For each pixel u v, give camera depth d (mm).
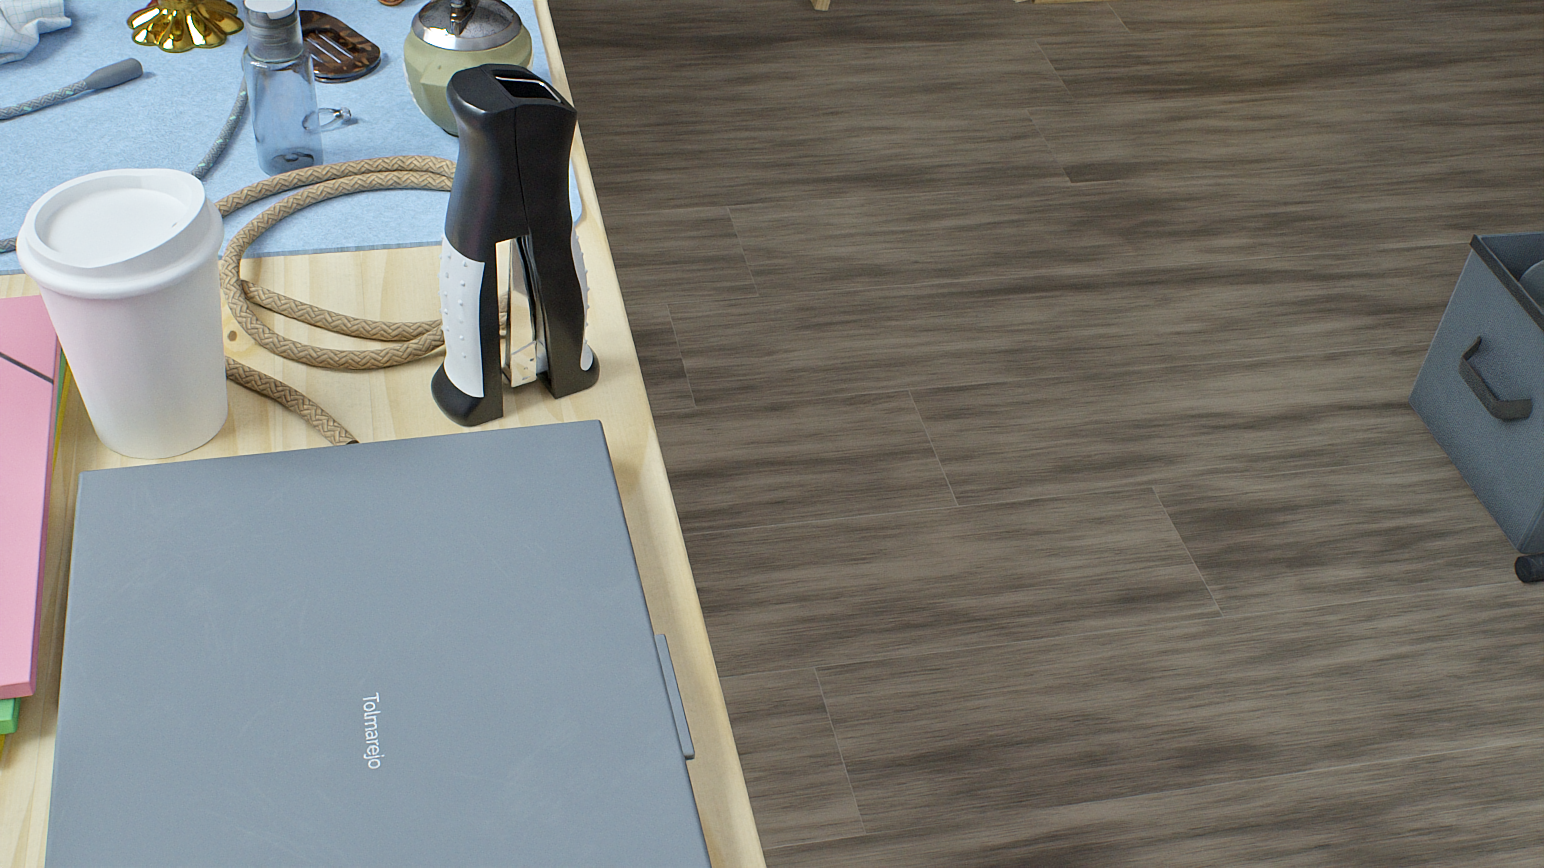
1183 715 1638
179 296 705
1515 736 1645
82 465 755
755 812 1523
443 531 706
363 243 886
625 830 602
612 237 2163
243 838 590
